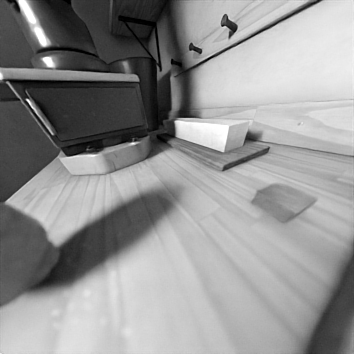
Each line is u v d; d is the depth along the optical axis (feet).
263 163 0.692
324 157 0.678
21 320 0.240
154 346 0.197
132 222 0.422
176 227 0.386
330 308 0.205
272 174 0.587
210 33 1.166
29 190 0.706
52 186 0.719
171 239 0.353
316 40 0.669
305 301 0.222
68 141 0.680
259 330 0.200
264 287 0.244
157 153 1.044
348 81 0.630
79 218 0.466
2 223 0.216
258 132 1.030
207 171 0.679
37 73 0.513
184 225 0.390
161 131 2.008
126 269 0.298
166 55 1.885
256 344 0.189
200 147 0.908
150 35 2.072
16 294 0.236
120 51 2.149
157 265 0.298
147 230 0.388
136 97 0.803
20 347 0.211
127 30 1.912
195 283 0.261
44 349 0.206
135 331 0.213
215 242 0.332
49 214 0.505
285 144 0.895
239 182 0.559
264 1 0.755
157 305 0.238
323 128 0.708
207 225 0.381
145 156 0.945
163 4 1.512
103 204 0.524
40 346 0.209
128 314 0.231
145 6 1.509
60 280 0.292
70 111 0.626
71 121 0.645
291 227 0.346
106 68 0.722
